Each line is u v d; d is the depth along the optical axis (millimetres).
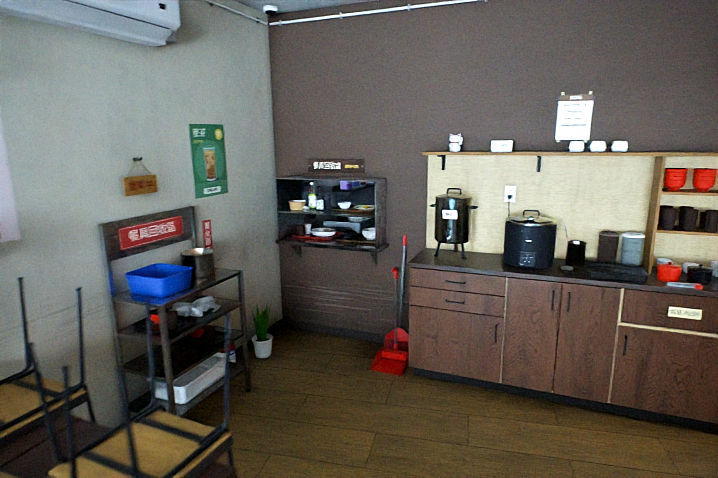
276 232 4212
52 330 2344
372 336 4072
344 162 3832
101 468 1398
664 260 3007
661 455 2598
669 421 2884
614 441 2721
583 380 2969
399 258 3828
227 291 3621
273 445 2717
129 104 2666
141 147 2766
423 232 3702
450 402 3138
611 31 2946
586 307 2871
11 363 2173
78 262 2447
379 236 3693
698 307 2655
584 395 2986
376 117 3657
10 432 1591
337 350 3924
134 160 2723
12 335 2168
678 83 2867
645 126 2979
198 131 3194
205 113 3248
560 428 2847
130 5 2361
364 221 4446
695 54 2806
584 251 3091
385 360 3732
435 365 3351
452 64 3356
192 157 3159
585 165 3142
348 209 3925
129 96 2662
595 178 3135
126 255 2700
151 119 2819
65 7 2115
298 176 3978
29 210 2197
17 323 2184
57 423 1698
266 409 3079
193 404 2790
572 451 2638
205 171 3288
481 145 3394
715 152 2726
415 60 3452
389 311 3964
